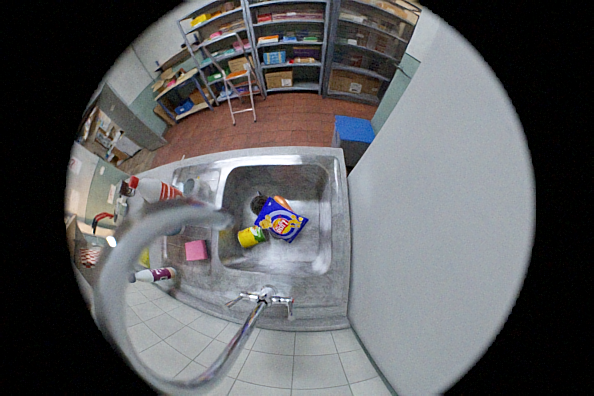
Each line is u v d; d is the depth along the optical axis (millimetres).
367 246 288
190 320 206
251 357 150
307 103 1703
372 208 275
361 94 1657
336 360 150
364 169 311
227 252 425
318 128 1566
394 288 163
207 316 261
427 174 117
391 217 203
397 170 182
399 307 135
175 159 1524
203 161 451
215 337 182
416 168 137
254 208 516
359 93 1621
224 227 130
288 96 1759
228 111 1714
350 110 1677
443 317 52
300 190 585
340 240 377
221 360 65
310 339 236
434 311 70
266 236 513
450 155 76
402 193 173
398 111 149
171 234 326
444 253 85
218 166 440
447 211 87
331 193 411
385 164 217
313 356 170
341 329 270
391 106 680
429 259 107
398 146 170
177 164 456
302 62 1202
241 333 132
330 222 400
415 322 90
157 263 347
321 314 327
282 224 450
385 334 137
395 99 607
